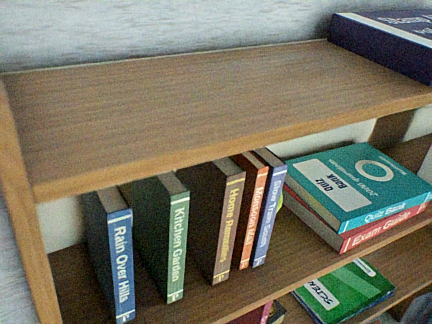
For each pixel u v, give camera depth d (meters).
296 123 0.384
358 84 0.487
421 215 0.739
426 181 0.794
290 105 0.418
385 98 0.456
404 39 0.516
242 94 0.432
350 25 0.590
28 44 0.438
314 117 0.398
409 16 0.641
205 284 0.565
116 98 0.398
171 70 0.475
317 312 0.869
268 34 0.604
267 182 0.510
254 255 0.582
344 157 0.778
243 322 0.734
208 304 0.538
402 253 1.070
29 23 0.427
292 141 0.750
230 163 0.480
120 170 0.302
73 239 0.602
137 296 0.539
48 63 0.460
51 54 0.456
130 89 0.419
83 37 0.465
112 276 0.444
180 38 0.531
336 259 0.627
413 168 0.878
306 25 0.633
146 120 0.364
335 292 0.919
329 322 0.850
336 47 0.615
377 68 0.545
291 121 0.387
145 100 0.400
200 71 0.481
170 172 0.463
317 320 0.862
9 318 0.647
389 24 0.580
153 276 0.561
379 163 0.770
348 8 0.661
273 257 0.620
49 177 0.281
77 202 0.568
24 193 0.274
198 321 0.515
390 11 0.663
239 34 0.576
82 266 0.575
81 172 0.289
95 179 0.295
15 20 0.419
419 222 0.722
